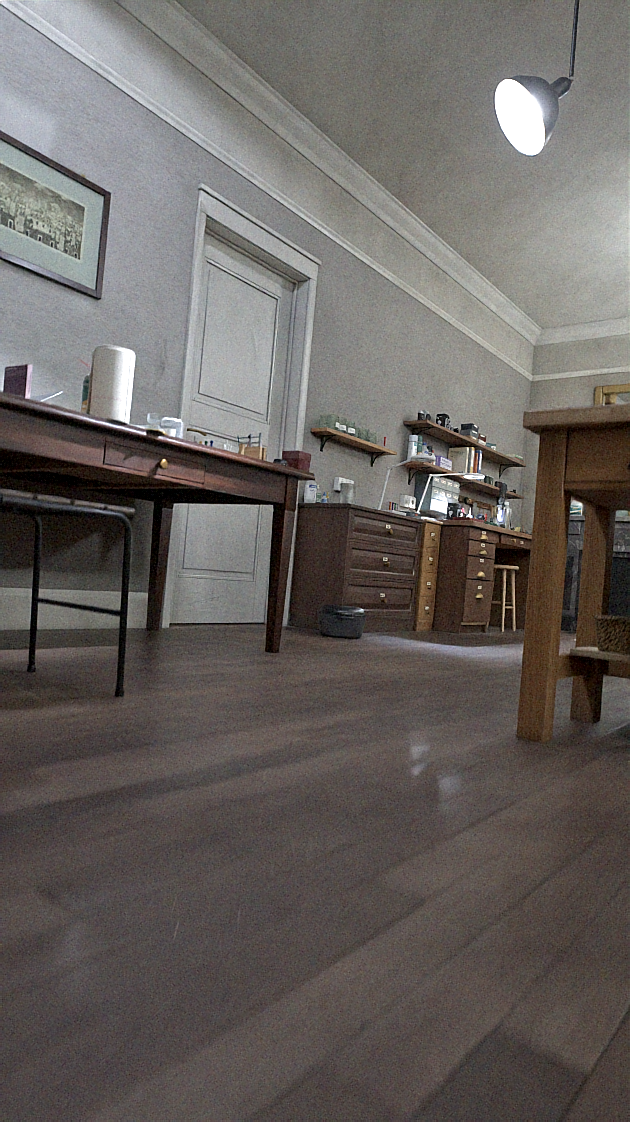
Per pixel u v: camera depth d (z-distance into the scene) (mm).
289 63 3635
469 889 811
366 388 4872
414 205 4910
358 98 3856
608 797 1229
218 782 1128
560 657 1753
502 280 5989
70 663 2183
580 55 3412
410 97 3813
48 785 1043
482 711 1963
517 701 2189
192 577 3857
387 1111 463
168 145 3440
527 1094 490
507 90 2596
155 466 2363
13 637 2684
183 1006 554
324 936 678
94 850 829
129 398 2222
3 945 617
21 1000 544
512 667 3115
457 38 3372
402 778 1238
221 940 656
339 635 3812
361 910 737
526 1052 534
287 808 1032
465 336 5982
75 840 853
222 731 1470
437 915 741
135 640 2919
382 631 4481
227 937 662
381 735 1559
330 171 4399
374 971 626
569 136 4025
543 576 1652
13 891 714
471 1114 467
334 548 4172
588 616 1955
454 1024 560
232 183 3786
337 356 4594
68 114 3018
